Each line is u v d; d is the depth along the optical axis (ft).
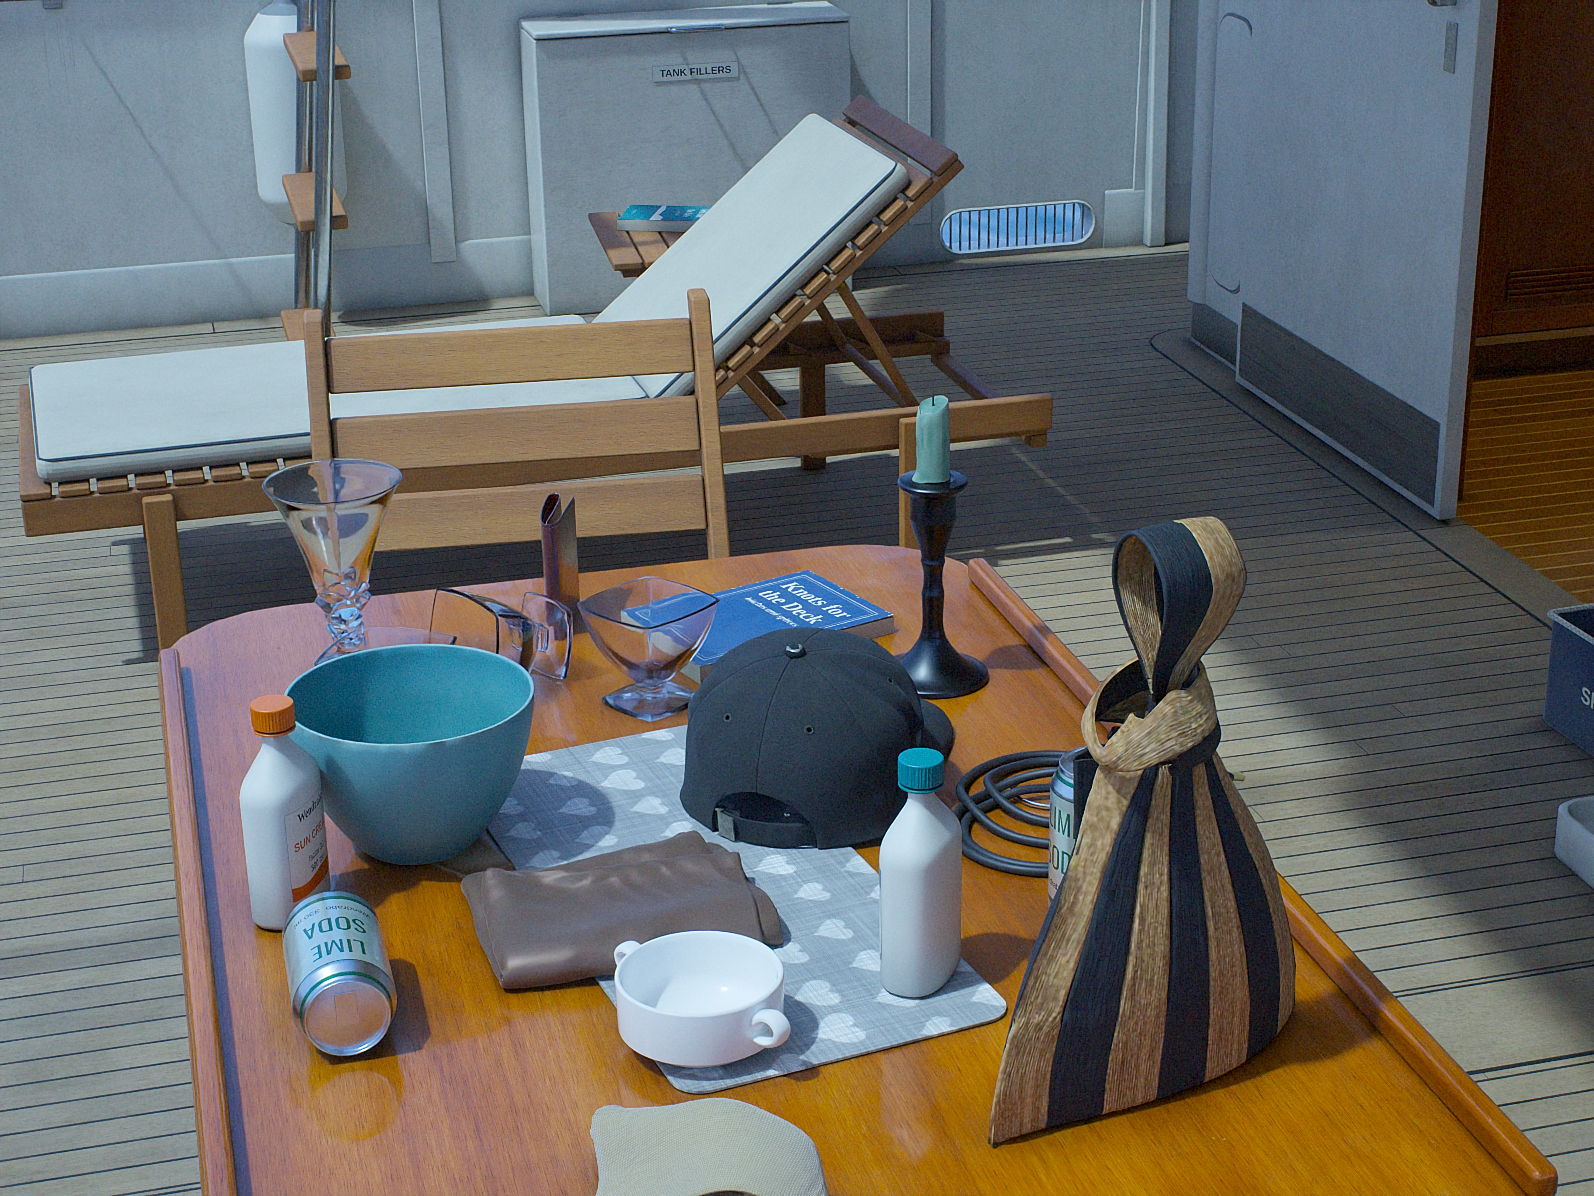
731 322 14.013
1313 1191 4.946
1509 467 16.251
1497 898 11.048
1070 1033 5.071
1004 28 20.689
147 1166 9.344
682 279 14.894
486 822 6.233
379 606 7.818
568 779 6.657
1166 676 4.951
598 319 15.365
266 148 18.980
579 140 19.420
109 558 15.134
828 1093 5.289
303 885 5.941
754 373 17.578
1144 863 5.032
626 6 19.844
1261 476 16.166
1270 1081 5.305
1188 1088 5.286
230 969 5.798
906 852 5.488
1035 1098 5.091
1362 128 15.642
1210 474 16.216
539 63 19.137
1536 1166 4.888
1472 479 16.051
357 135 19.664
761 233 14.554
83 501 13.195
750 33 19.468
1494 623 13.886
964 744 6.840
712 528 9.493
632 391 13.998
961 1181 4.995
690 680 7.262
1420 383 15.284
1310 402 16.762
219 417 13.678
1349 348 16.139
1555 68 17.131
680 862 6.056
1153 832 5.022
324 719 6.396
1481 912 10.936
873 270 21.006
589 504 9.476
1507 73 17.031
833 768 6.200
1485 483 15.978
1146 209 21.494
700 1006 5.552
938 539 7.052
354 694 6.462
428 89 19.650
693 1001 5.570
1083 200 21.392
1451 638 13.704
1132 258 21.255
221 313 19.858
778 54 19.581
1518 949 10.641
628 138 19.512
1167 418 17.286
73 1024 10.268
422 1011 5.616
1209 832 5.085
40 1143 9.492
